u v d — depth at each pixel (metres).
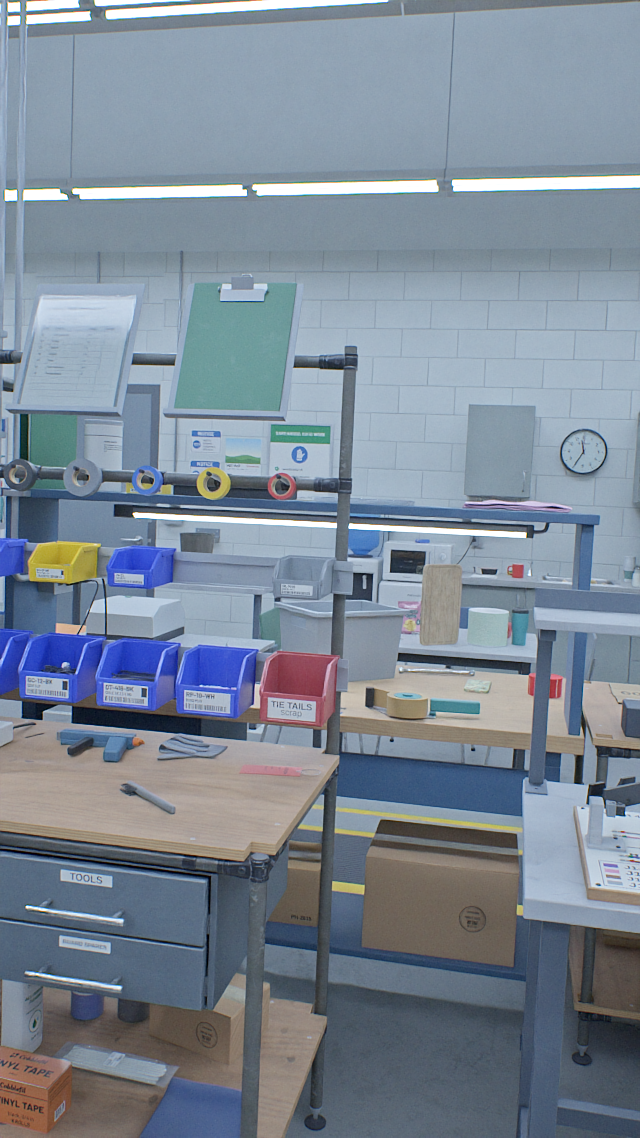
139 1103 1.746
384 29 6.715
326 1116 2.140
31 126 7.314
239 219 7.032
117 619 2.979
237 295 2.000
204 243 7.100
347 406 1.965
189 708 1.941
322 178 5.706
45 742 2.014
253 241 7.023
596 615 1.807
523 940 2.616
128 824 1.549
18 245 2.469
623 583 6.309
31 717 2.661
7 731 1.974
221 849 1.467
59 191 6.049
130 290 2.064
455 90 6.646
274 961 2.836
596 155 6.487
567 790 1.873
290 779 1.831
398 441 6.831
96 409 1.971
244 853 1.462
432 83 6.675
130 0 3.615
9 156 7.370
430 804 2.448
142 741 1.993
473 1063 2.367
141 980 1.514
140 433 7.232
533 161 6.574
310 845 2.814
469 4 3.538
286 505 2.412
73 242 7.314
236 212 7.033
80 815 1.581
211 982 1.511
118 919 1.469
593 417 6.542
